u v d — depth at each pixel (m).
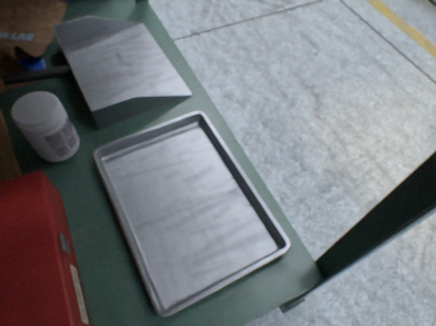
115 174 0.638
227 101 0.995
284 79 1.056
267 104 0.995
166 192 0.621
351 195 0.840
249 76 1.057
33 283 0.444
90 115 0.717
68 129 0.611
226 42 1.142
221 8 1.246
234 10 1.243
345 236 0.452
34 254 0.464
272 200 0.624
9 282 0.443
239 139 0.921
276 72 1.071
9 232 0.480
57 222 0.516
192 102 0.749
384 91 1.045
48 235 0.479
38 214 0.496
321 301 0.701
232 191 0.628
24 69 0.740
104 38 0.851
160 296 0.522
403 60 1.128
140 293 0.527
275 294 0.534
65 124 0.598
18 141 0.673
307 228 0.788
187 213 0.600
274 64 1.092
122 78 0.777
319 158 0.898
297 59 1.109
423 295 0.716
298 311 0.689
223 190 0.628
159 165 0.652
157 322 0.506
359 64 1.108
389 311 0.696
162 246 0.566
